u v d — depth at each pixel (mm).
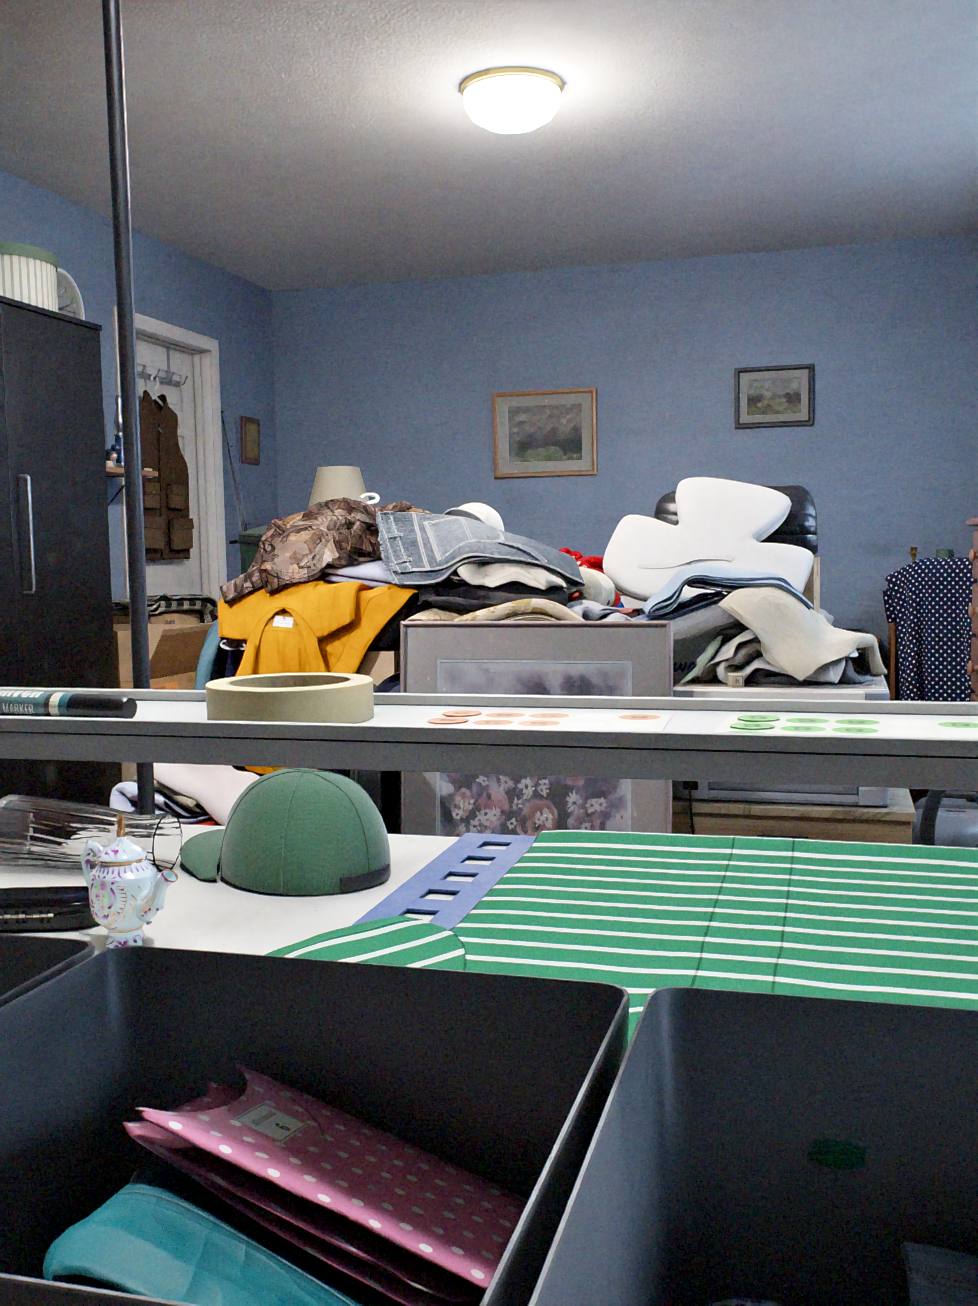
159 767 2926
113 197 1550
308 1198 689
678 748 650
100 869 1106
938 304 5631
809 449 5834
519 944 1078
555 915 1161
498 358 6196
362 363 6390
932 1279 697
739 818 3233
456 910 1198
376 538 3406
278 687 819
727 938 1083
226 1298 632
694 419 5964
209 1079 891
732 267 5857
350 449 6448
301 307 6453
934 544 5722
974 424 5633
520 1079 827
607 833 1452
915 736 667
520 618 2995
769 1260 791
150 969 901
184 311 5625
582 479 6134
